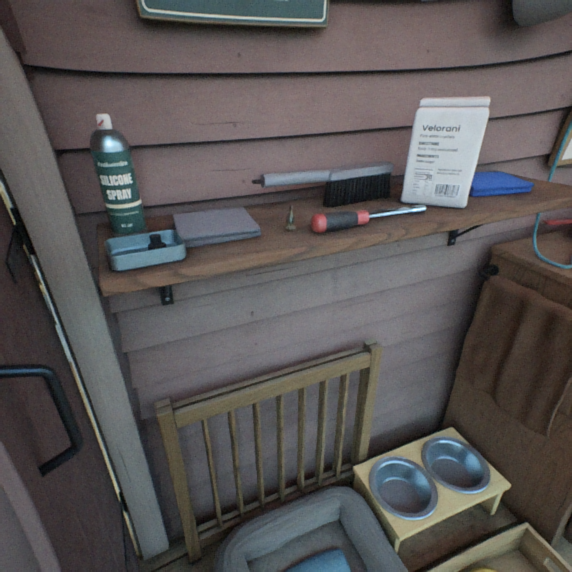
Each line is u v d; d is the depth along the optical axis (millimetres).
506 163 1010
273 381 915
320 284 949
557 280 935
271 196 791
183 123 658
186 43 610
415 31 749
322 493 1132
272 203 774
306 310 977
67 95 587
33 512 349
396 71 776
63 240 642
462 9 773
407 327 1160
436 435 1296
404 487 1195
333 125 762
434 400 1424
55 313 719
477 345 1116
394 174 872
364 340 1111
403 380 1278
